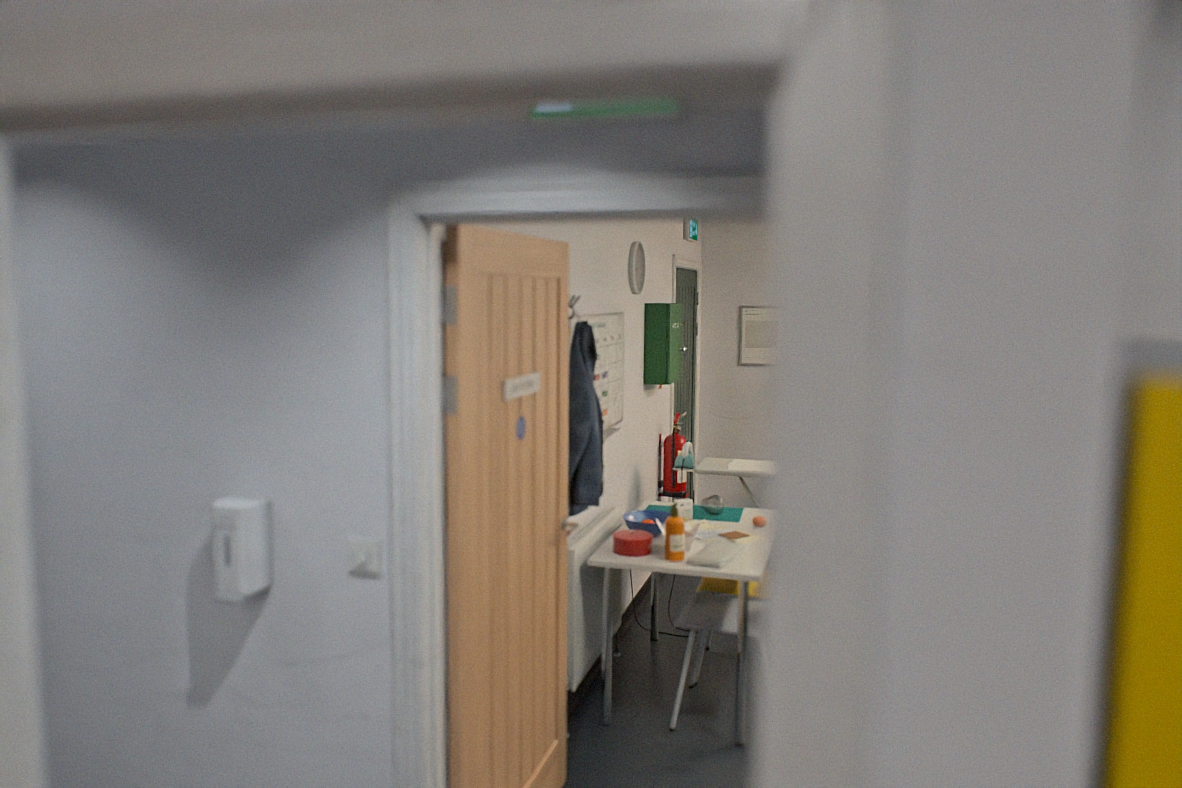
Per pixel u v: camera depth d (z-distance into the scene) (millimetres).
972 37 644
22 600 1098
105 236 2364
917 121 660
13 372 1075
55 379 2458
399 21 749
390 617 2234
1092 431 647
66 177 2381
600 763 3431
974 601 681
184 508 2379
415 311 2122
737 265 6760
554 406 3025
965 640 686
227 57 799
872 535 678
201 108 870
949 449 676
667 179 1913
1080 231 637
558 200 1990
